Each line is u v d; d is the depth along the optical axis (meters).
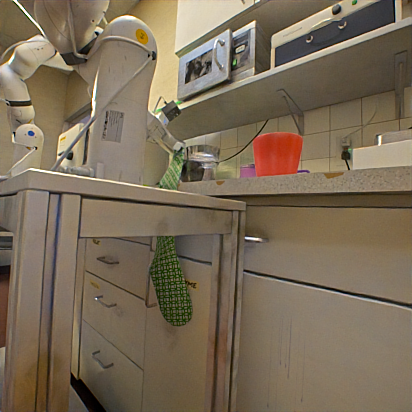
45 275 0.176
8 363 0.171
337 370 0.327
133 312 0.683
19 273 0.159
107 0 0.350
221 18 0.883
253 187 0.417
